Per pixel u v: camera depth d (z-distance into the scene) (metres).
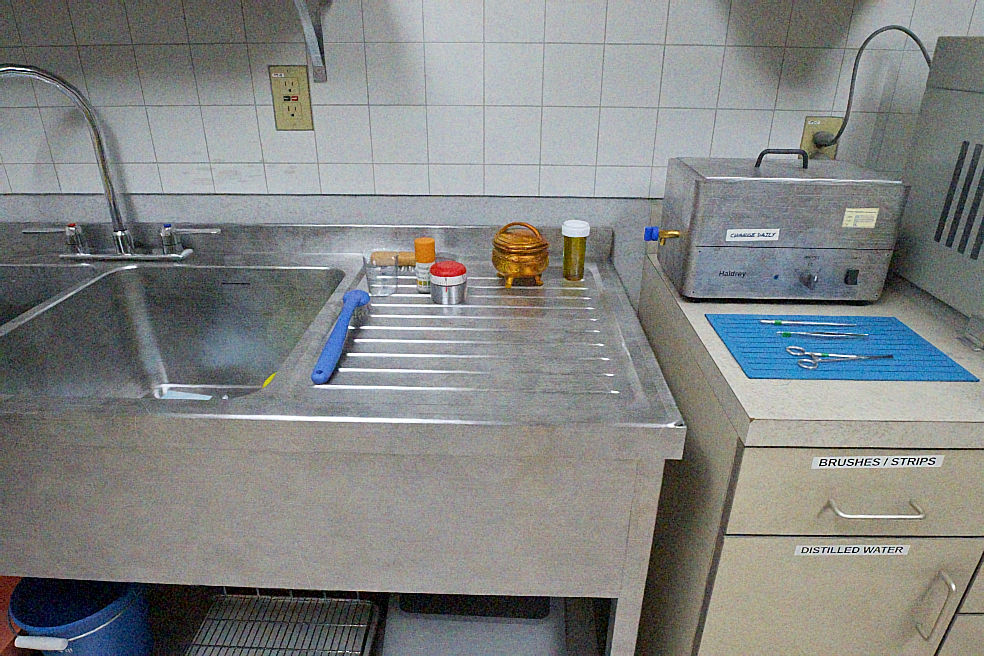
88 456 0.746
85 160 1.199
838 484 0.733
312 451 0.725
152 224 1.241
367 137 1.168
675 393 1.005
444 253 1.166
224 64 1.118
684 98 1.123
